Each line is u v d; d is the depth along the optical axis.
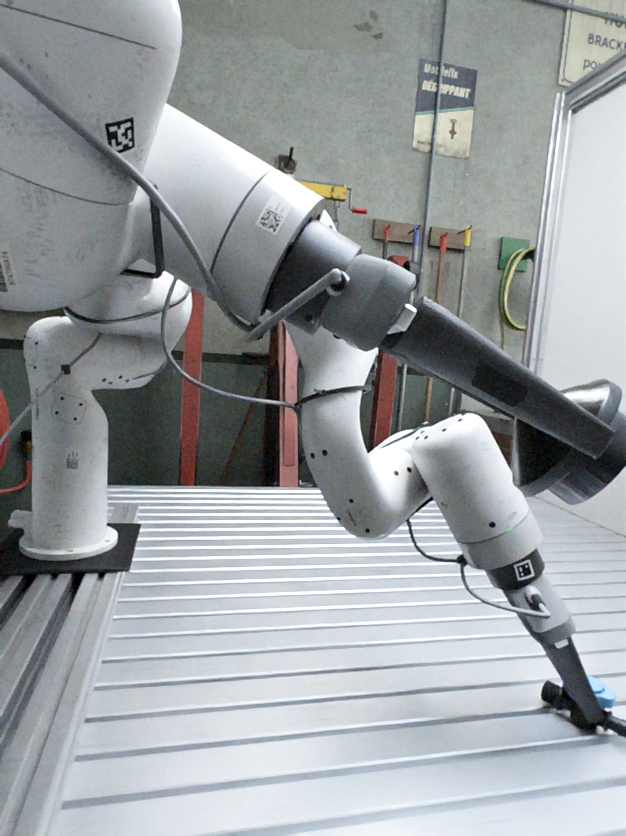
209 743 0.461
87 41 0.168
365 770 0.448
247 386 2.240
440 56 2.207
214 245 0.254
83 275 0.221
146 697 0.510
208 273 0.252
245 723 0.484
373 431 1.850
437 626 0.687
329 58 2.123
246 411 2.254
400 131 2.227
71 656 0.510
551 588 0.468
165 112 0.258
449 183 2.306
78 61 0.171
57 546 0.704
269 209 0.250
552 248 1.367
